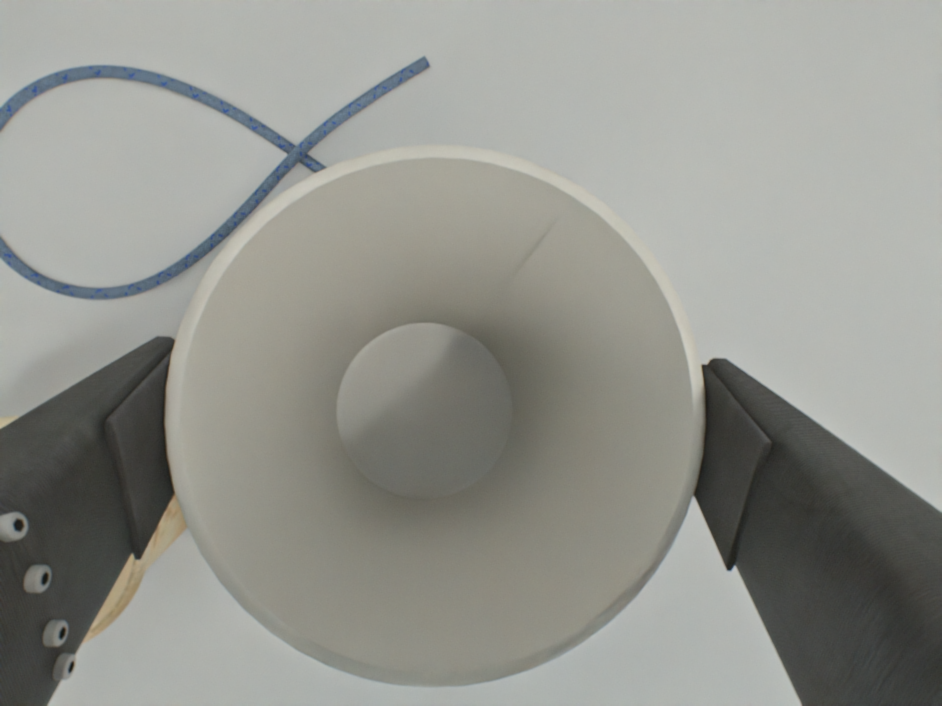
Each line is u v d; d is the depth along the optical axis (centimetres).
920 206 34.5
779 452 8.5
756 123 33.5
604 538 11.5
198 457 9.9
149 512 9.3
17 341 31.1
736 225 33.7
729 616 34.9
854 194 34.1
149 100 31.0
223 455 10.8
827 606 7.3
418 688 33.7
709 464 10.3
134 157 31.1
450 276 15.9
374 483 19.8
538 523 14.2
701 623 34.8
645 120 33.0
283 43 31.3
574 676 34.3
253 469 12.0
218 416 10.8
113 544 8.5
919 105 34.2
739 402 9.7
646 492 11.1
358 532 14.8
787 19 33.3
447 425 20.2
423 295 17.5
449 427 20.2
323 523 13.8
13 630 6.5
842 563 7.1
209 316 9.9
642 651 34.6
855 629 6.8
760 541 8.8
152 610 32.3
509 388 20.5
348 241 12.4
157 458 9.5
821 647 7.3
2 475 6.8
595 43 32.6
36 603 6.8
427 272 15.6
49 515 7.1
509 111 32.4
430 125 32.1
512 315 16.7
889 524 6.9
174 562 32.3
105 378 8.9
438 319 19.9
